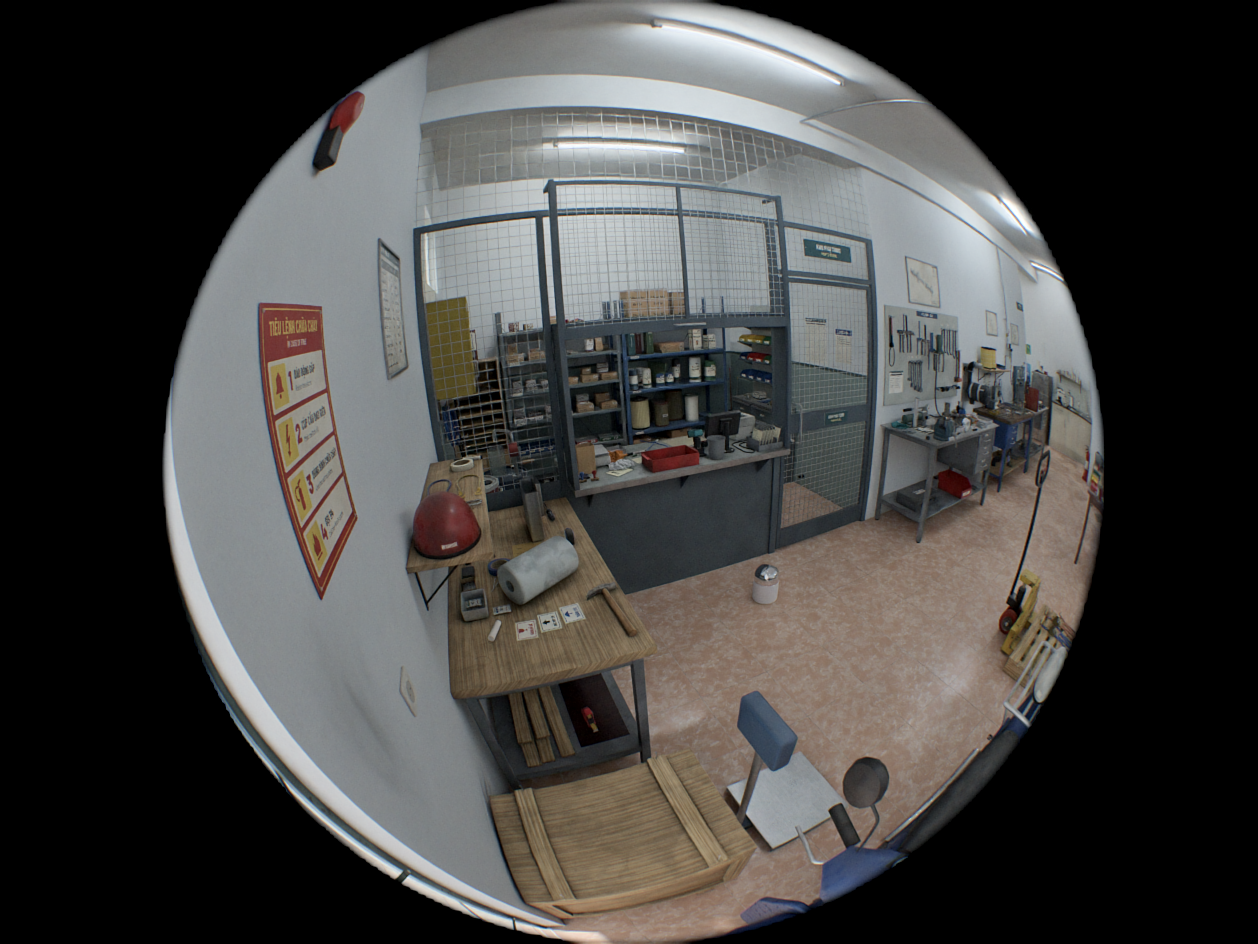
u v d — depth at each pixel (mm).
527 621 1572
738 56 1490
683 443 3163
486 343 4441
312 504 542
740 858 844
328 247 630
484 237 4069
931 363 3485
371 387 1032
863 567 3031
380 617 774
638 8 910
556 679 1328
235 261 248
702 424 5073
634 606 2916
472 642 1455
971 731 1346
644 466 2773
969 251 3409
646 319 2515
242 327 319
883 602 2603
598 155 3498
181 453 182
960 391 3838
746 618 2688
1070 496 3254
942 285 3330
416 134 1581
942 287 3336
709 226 4837
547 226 4255
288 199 360
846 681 2031
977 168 1809
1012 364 4333
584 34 1235
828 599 2748
